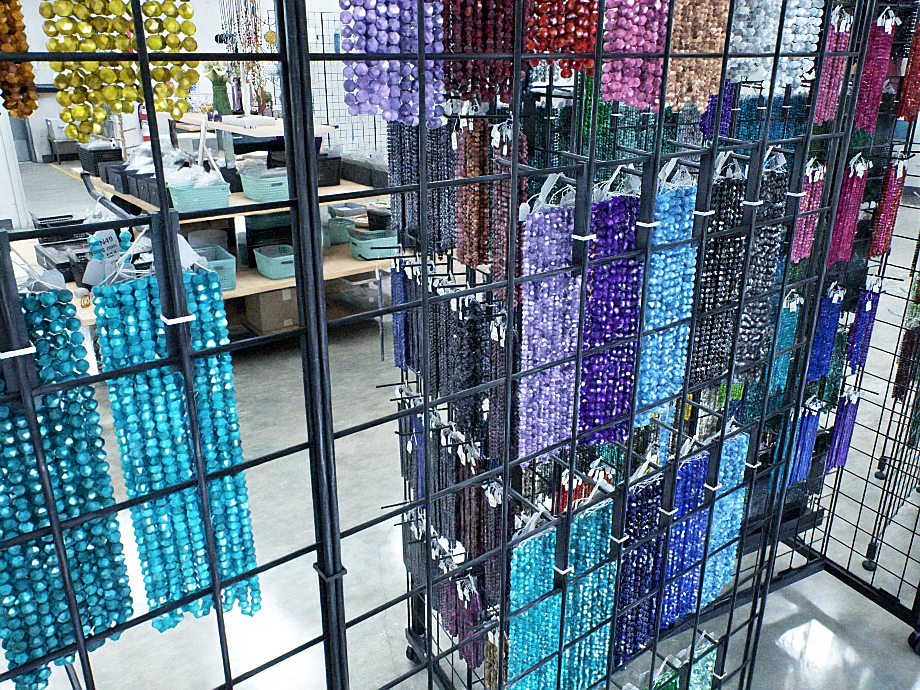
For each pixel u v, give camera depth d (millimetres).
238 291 3512
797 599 2286
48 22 349
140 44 348
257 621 2192
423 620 1982
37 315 382
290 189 426
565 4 536
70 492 416
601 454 1728
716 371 793
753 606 992
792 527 2175
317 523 504
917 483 2902
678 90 630
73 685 500
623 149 715
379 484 2883
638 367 661
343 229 4351
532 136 1119
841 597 2295
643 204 616
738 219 744
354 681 1984
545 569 715
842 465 2110
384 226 4468
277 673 2010
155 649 2090
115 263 411
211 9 7465
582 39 556
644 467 773
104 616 451
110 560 441
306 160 416
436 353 1451
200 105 4484
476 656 1562
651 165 599
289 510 2719
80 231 359
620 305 669
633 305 679
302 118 406
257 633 2147
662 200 664
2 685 1974
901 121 8455
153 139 363
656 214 668
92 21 356
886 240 1885
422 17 433
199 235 4021
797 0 698
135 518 447
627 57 551
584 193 569
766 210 774
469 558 1601
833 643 2117
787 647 2102
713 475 818
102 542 433
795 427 888
